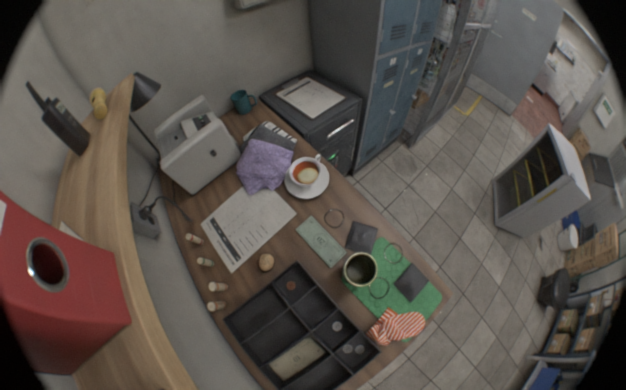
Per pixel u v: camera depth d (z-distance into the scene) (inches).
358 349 16.05
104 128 7.43
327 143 36.70
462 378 27.52
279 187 25.59
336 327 17.41
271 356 16.36
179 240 23.29
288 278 20.26
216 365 12.96
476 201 51.15
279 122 31.13
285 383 14.36
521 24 28.23
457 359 31.18
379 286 18.95
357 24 22.68
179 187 27.28
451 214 50.49
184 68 22.77
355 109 34.27
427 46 31.14
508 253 41.51
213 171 25.60
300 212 23.79
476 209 49.98
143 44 15.36
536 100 79.74
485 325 33.64
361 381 14.37
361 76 30.38
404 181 56.88
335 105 32.38
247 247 22.29
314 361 15.89
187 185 23.80
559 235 36.34
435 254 46.10
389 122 47.39
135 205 16.15
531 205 30.48
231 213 24.45
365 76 29.65
